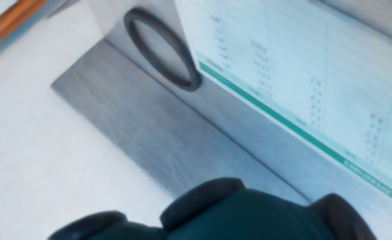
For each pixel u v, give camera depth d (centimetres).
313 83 30.2
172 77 49.3
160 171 50.3
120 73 55.8
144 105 53.7
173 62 47.0
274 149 44.3
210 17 33.8
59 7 62.7
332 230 5.5
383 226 39.0
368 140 30.3
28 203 52.1
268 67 33.0
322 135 34.4
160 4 39.4
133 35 48.2
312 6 24.8
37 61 59.8
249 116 42.9
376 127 28.6
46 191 52.4
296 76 31.1
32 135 55.5
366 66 25.2
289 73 31.5
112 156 53.2
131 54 55.0
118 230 5.6
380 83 25.3
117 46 56.7
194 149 50.8
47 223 50.9
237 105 43.1
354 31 23.9
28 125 56.1
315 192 44.6
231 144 50.5
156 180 49.9
